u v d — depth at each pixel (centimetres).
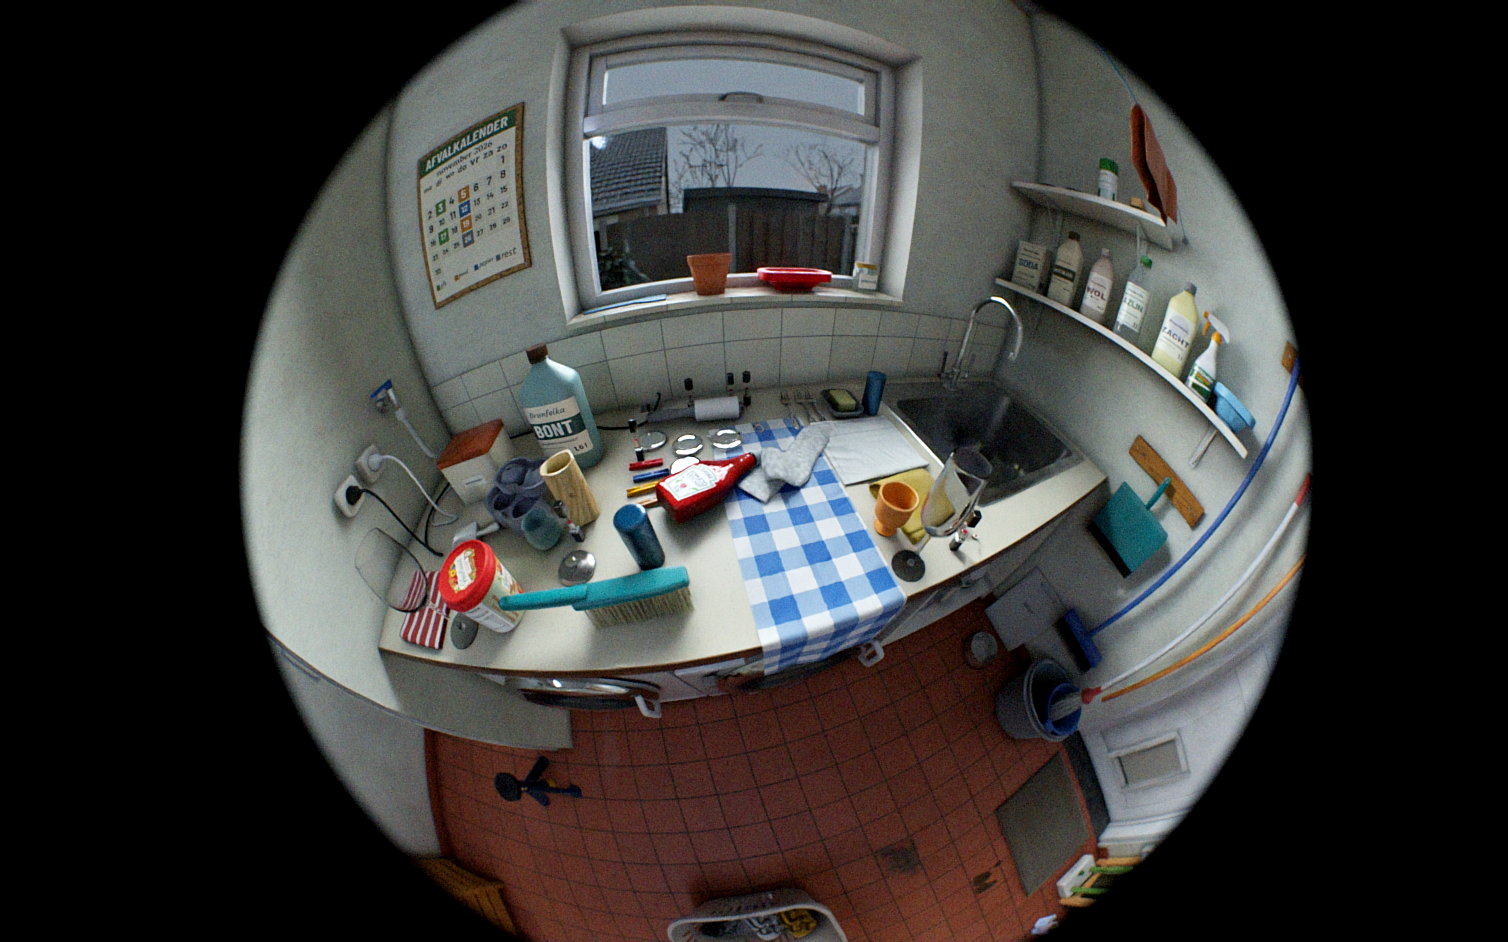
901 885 28.5
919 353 89.6
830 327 76.4
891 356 87.8
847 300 70.8
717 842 49.3
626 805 55.3
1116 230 30.8
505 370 55.0
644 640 33.5
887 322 79.2
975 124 35.3
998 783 55.1
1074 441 73.7
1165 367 29.4
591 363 63.7
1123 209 19.8
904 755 75.2
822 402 78.4
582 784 57.2
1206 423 21.8
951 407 90.2
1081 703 49.3
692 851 44.8
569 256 52.2
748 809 61.4
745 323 69.8
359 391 20.0
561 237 45.6
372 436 25.4
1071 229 46.7
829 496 53.7
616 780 62.7
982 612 118.9
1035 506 52.1
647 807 56.7
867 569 42.8
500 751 53.8
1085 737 52.0
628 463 58.7
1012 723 69.4
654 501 50.3
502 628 28.8
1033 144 35.9
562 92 18.4
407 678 19.9
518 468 45.6
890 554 44.8
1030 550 95.6
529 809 38.5
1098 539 62.1
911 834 47.7
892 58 24.1
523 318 50.0
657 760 72.7
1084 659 58.1
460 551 27.1
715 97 35.6
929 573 42.0
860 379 90.6
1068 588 77.1
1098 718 45.3
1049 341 74.7
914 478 54.5
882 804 60.5
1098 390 60.2
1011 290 79.7
